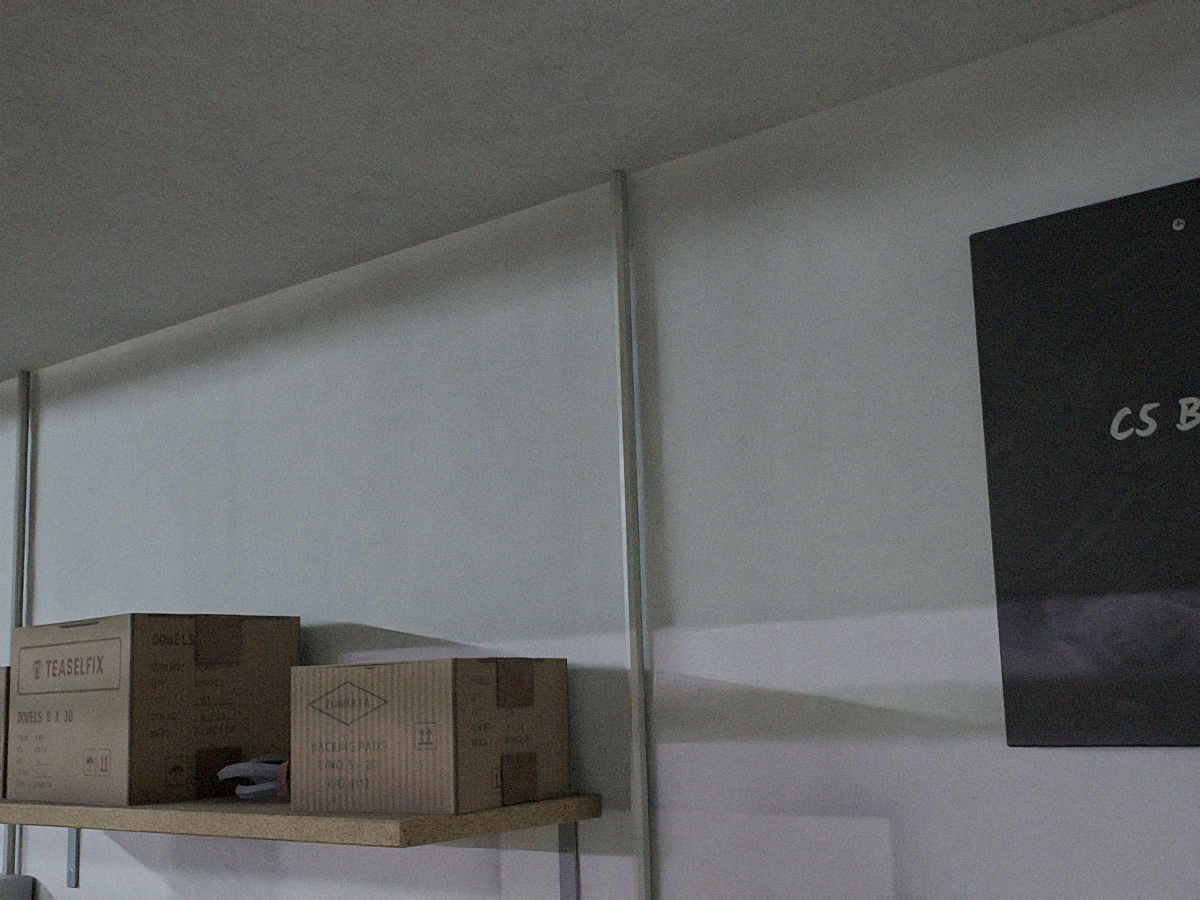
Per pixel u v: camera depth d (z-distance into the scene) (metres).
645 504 1.165
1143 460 0.894
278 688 1.360
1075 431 0.924
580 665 1.192
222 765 1.299
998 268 0.970
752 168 1.129
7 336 1.658
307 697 1.109
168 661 1.271
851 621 1.031
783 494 1.080
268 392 1.508
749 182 1.129
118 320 1.607
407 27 0.930
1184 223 0.891
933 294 1.015
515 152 1.152
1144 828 0.884
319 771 1.094
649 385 1.174
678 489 1.144
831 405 1.060
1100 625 0.901
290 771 1.189
